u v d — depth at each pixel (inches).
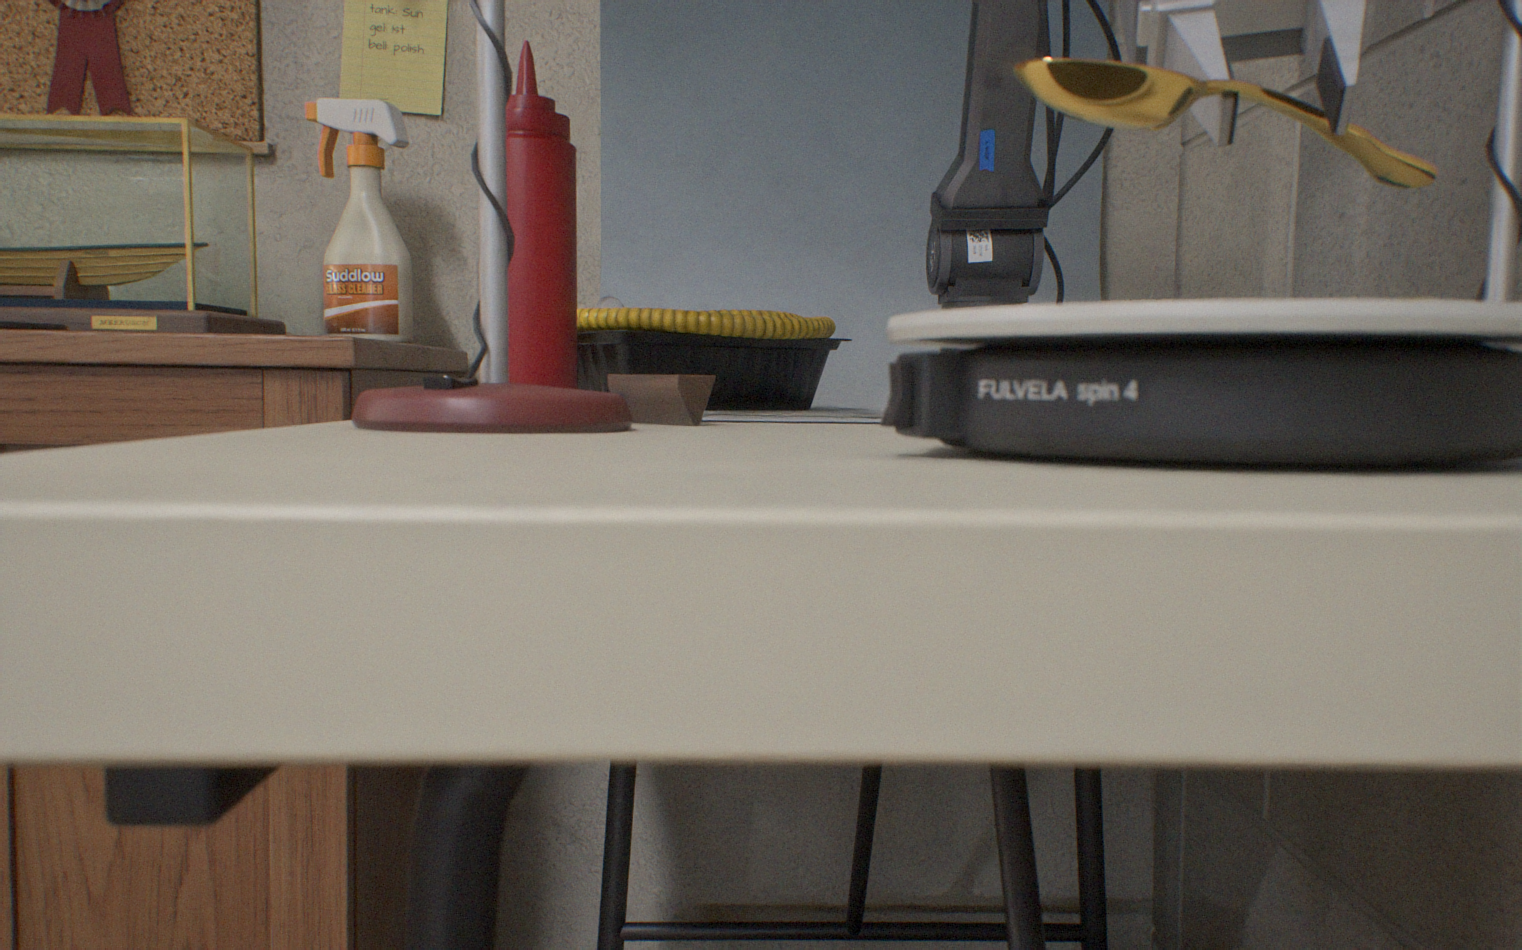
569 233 31.27
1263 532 9.52
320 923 40.34
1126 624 9.55
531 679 9.45
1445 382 13.70
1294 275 45.25
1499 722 9.69
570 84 55.56
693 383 27.14
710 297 54.71
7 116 44.13
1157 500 10.51
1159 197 56.69
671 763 58.04
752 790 58.25
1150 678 9.58
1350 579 9.57
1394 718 9.66
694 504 9.68
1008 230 42.88
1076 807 51.78
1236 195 50.36
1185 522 9.52
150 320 43.86
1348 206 41.53
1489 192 34.08
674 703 9.49
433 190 55.74
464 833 14.66
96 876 40.33
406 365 44.84
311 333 56.07
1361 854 40.33
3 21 54.25
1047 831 58.80
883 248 55.26
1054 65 19.05
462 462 14.25
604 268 54.85
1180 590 9.54
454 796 14.61
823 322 40.93
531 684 9.45
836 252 55.19
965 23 54.78
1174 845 56.35
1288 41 23.79
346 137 55.46
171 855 40.35
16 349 38.24
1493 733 9.69
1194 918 54.03
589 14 55.36
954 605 9.50
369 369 41.78
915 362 16.01
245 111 54.80
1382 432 13.59
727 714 9.51
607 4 54.29
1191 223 55.01
